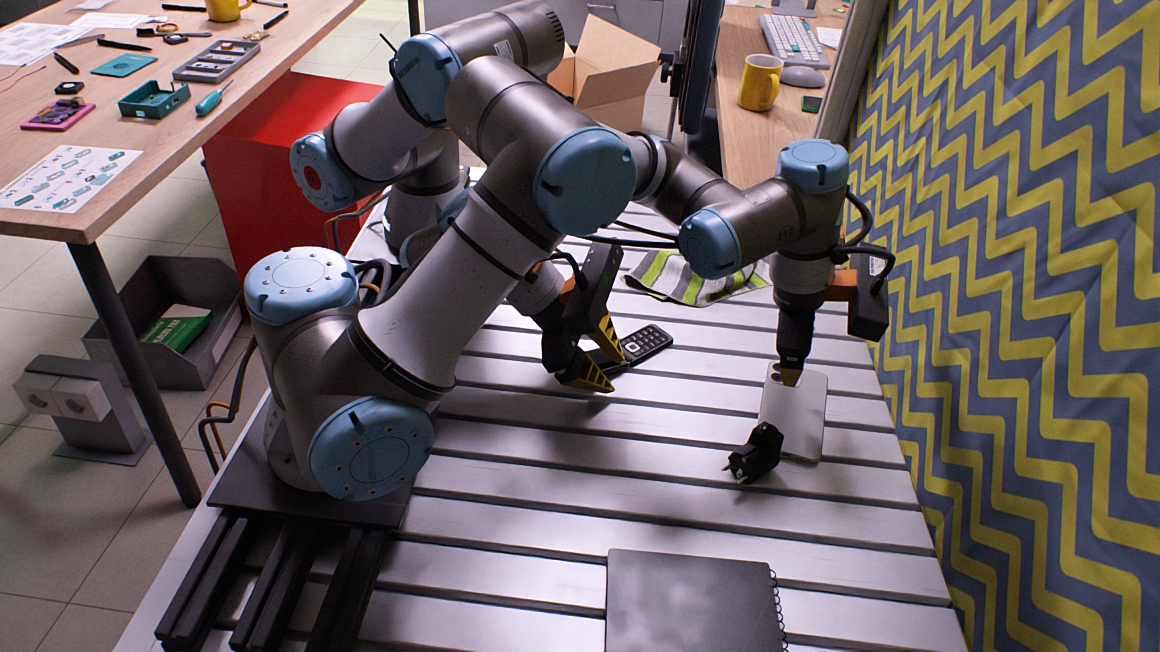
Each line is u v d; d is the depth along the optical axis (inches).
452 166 37.54
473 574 26.34
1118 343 19.35
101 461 66.48
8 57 62.22
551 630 24.85
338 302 23.39
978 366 26.25
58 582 57.42
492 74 21.76
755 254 25.23
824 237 26.80
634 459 30.77
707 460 30.90
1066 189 22.25
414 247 31.86
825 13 83.57
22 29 67.44
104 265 47.94
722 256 24.53
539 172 18.94
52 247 91.79
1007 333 24.62
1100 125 20.99
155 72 61.18
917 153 33.49
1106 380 19.65
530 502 28.94
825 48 74.32
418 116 26.72
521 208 19.47
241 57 62.90
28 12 146.65
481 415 32.32
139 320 79.49
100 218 44.19
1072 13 22.88
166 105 54.84
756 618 25.02
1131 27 20.13
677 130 126.17
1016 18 26.16
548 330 31.48
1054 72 23.51
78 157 49.44
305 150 32.18
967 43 29.72
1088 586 19.51
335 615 23.89
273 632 23.39
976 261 27.17
